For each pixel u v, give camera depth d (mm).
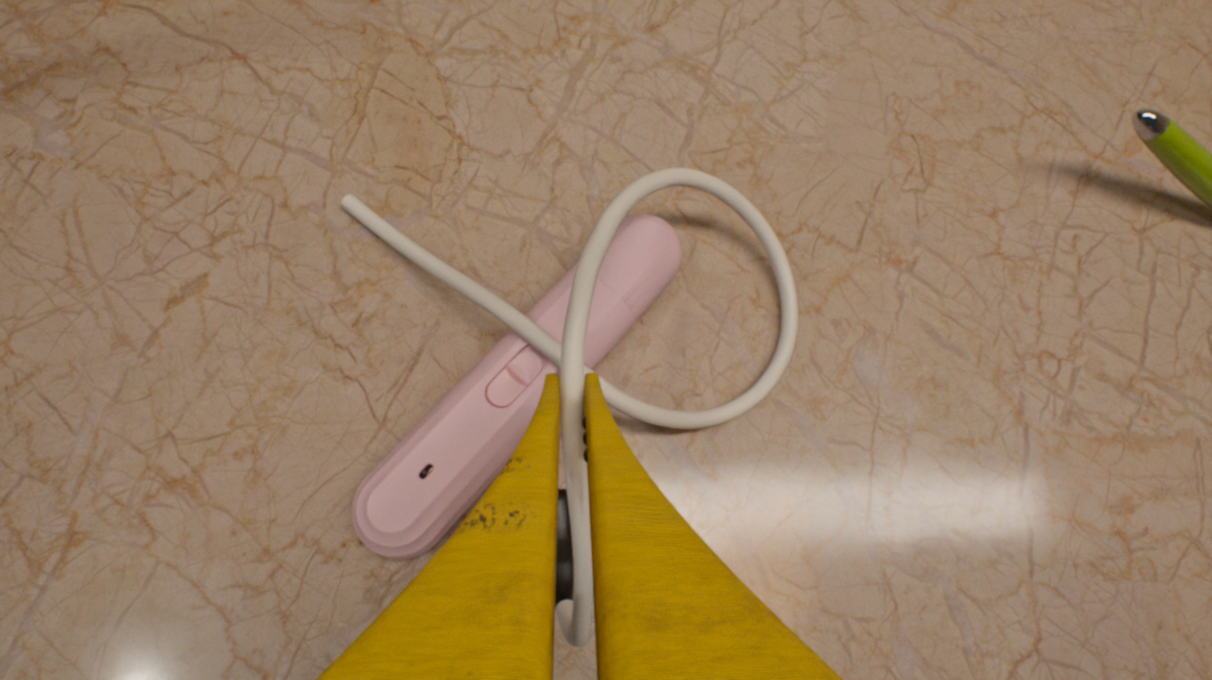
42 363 229
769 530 229
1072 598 228
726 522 228
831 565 226
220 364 233
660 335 247
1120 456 245
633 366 243
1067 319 260
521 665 79
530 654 81
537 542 103
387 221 253
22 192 247
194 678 204
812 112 280
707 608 88
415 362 238
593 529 111
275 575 214
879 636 221
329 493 223
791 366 246
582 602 162
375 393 234
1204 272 270
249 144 259
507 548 101
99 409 226
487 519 108
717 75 283
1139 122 242
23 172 249
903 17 298
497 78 275
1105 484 241
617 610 88
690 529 107
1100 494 240
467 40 279
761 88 282
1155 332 260
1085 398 250
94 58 265
